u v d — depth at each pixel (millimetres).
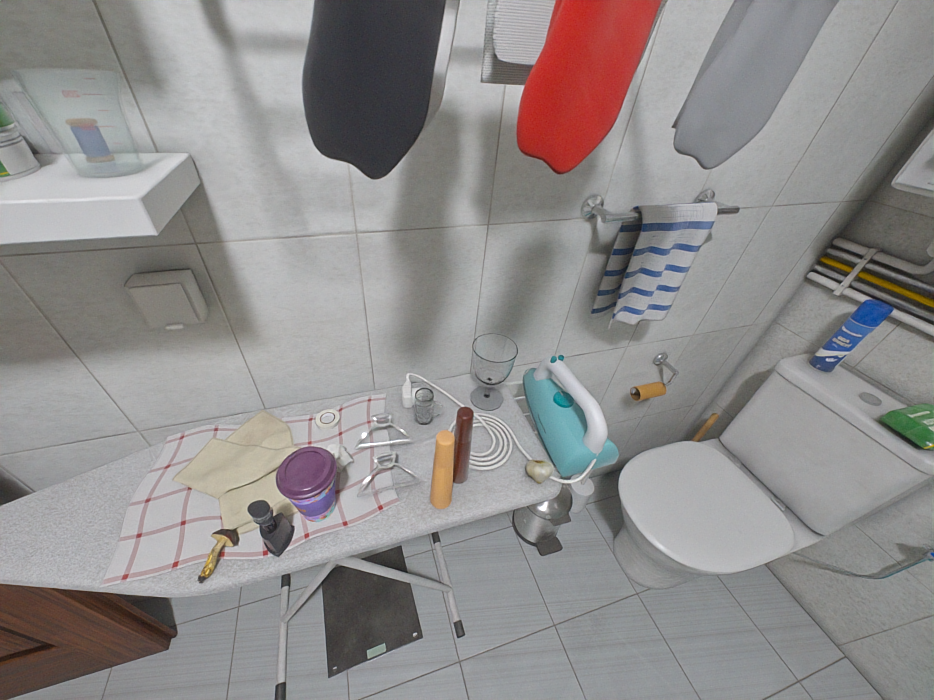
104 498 584
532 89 284
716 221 849
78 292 560
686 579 1199
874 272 963
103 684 1023
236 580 505
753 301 1101
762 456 1137
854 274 979
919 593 968
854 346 949
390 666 1081
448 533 1390
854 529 1082
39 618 789
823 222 962
